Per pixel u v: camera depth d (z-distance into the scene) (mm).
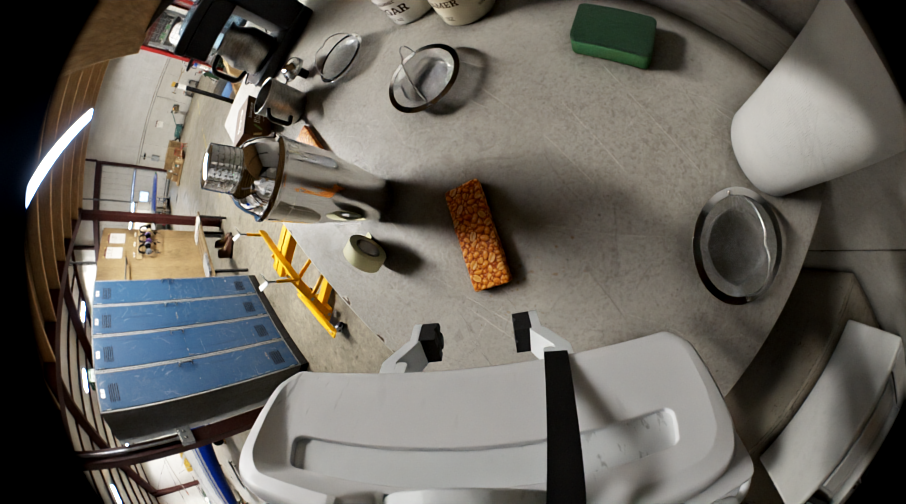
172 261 1848
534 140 287
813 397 219
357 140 394
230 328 1575
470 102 318
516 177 295
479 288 295
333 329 1571
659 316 235
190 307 1393
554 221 279
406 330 351
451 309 325
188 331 1234
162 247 1828
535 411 85
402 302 353
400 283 354
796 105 84
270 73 544
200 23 273
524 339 144
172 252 1924
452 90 328
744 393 457
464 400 95
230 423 1138
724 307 206
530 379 99
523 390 95
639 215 245
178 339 1114
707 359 210
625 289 250
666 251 234
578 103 267
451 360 324
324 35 473
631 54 221
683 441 58
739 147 186
